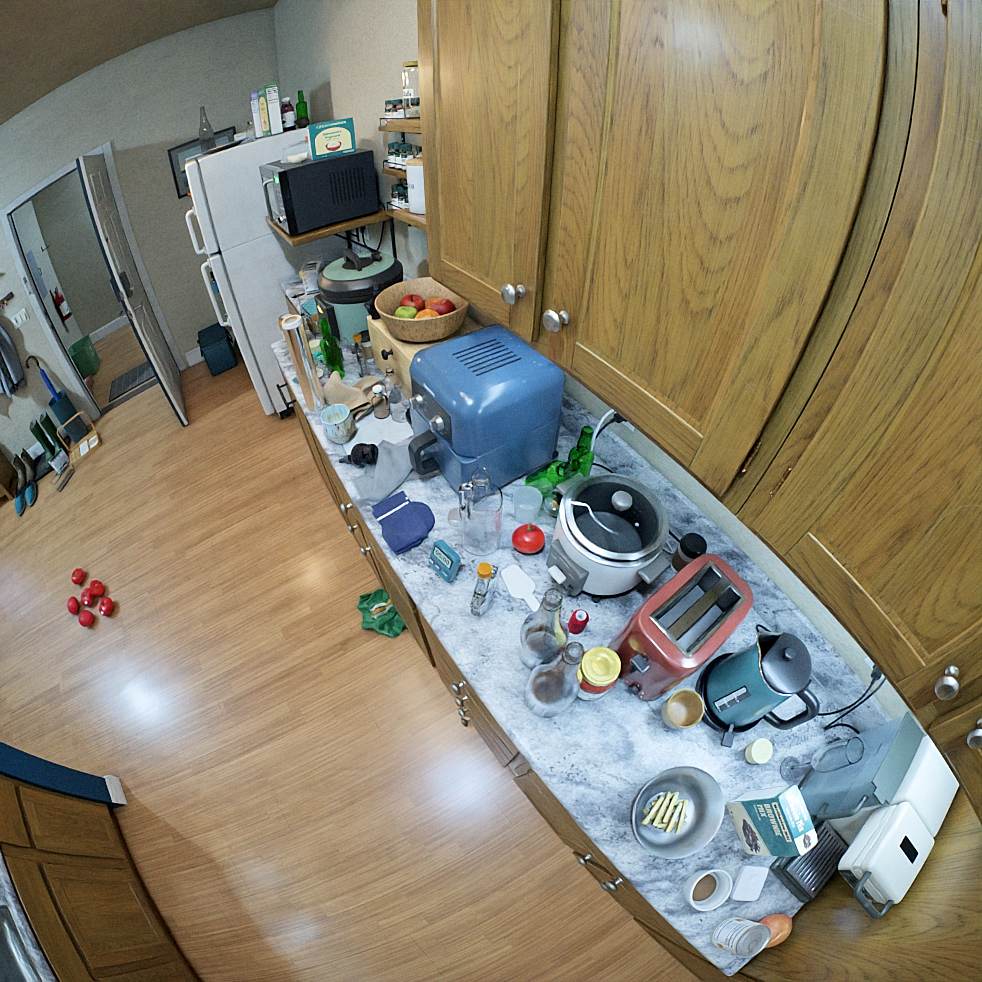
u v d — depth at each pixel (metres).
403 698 1.611
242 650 1.695
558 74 0.373
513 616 0.902
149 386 2.981
